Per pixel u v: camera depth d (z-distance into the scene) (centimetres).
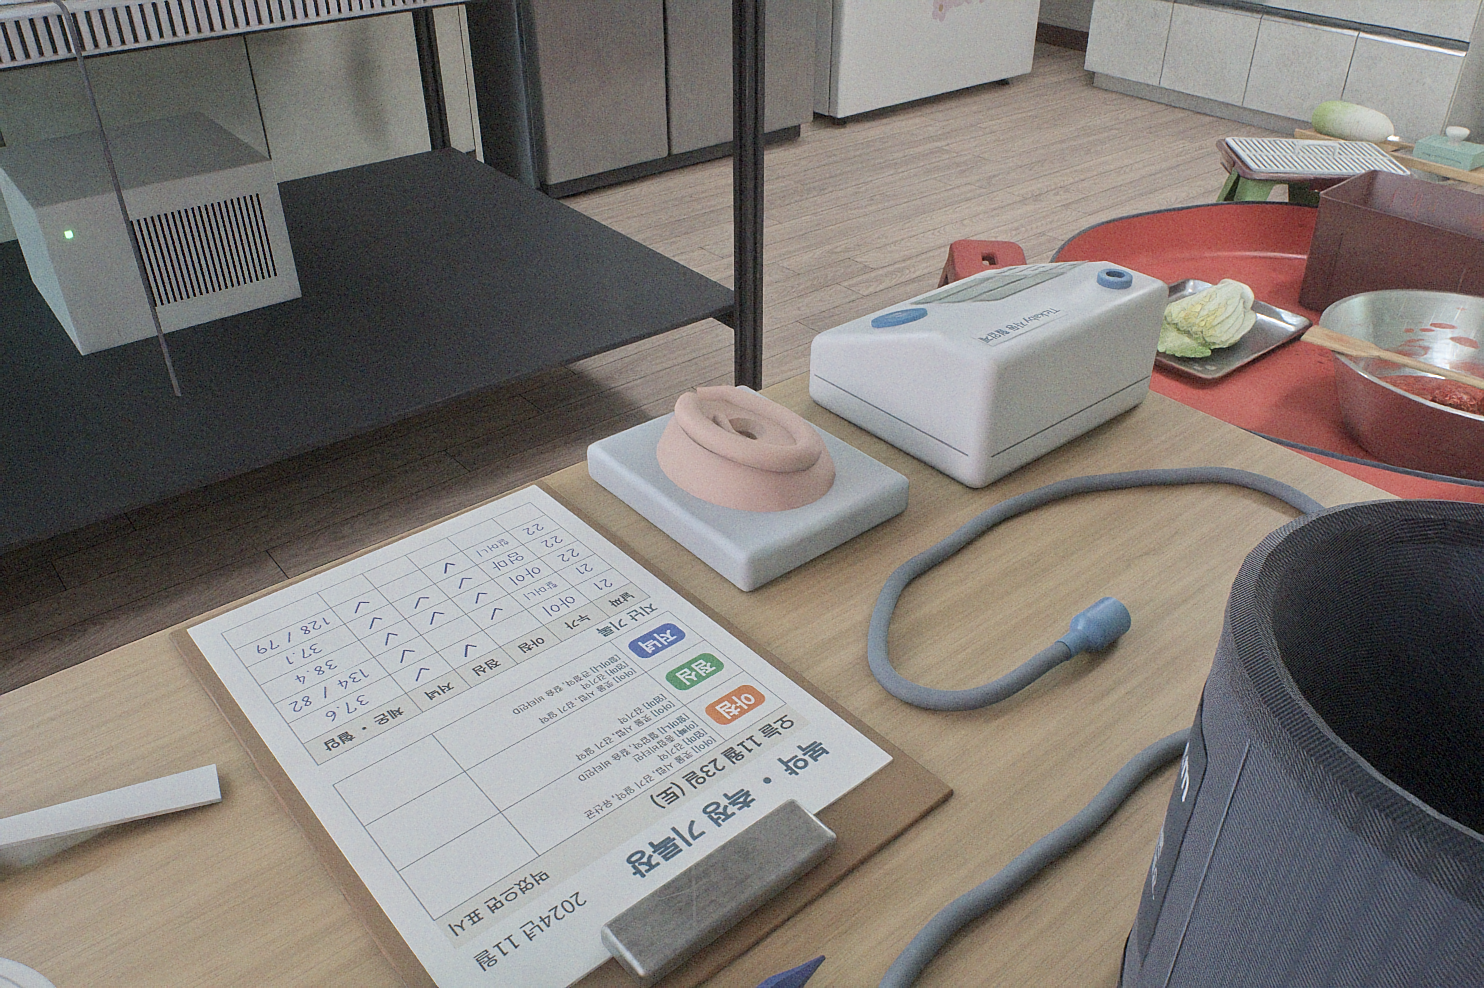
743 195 177.8
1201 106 373.0
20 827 33.1
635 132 300.4
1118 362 52.7
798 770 36.0
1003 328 48.6
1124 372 53.5
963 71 376.4
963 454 49.3
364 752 36.6
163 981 30.2
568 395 211.7
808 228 283.2
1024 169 322.6
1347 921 20.0
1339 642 27.7
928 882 33.0
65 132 225.4
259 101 246.9
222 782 36.0
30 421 157.6
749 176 175.8
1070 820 34.1
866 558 46.0
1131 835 34.4
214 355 174.4
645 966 29.4
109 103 228.3
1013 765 36.8
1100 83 398.5
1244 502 49.4
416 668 39.9
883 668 39.6
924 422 50.5
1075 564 45.7
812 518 45.2
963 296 54.4
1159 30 368.6
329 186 239.8
